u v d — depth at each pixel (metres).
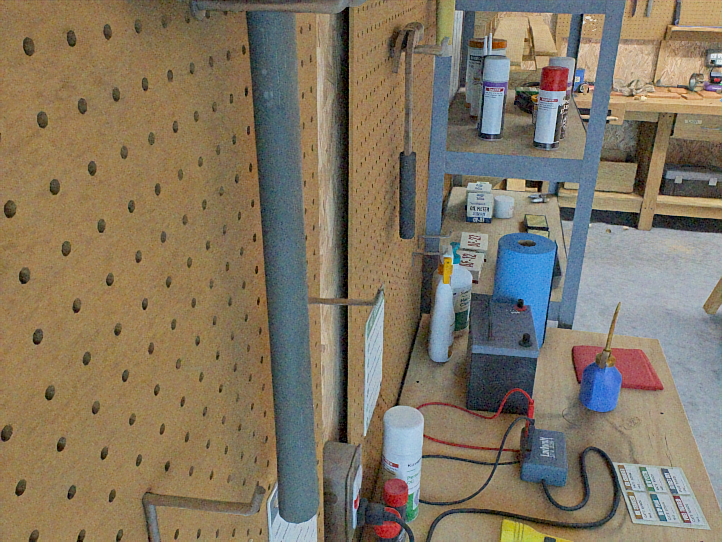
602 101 1.543
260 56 0.371
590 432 1.352
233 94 0.417
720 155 5.021
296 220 0.416
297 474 0.490
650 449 1.307
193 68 0.362
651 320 3.582
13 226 0.237
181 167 0.358
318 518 0.785
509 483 1.219
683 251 4.425
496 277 1.588
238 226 0.447
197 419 0.412
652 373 1.530
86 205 0.278
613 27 1.476
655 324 3.543
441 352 1.560
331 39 0.726
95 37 0.273
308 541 0.732
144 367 0.340
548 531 1.118
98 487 0.308
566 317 1.779
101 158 0.285
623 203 4.730
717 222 4.916
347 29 0.793
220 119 0.402
